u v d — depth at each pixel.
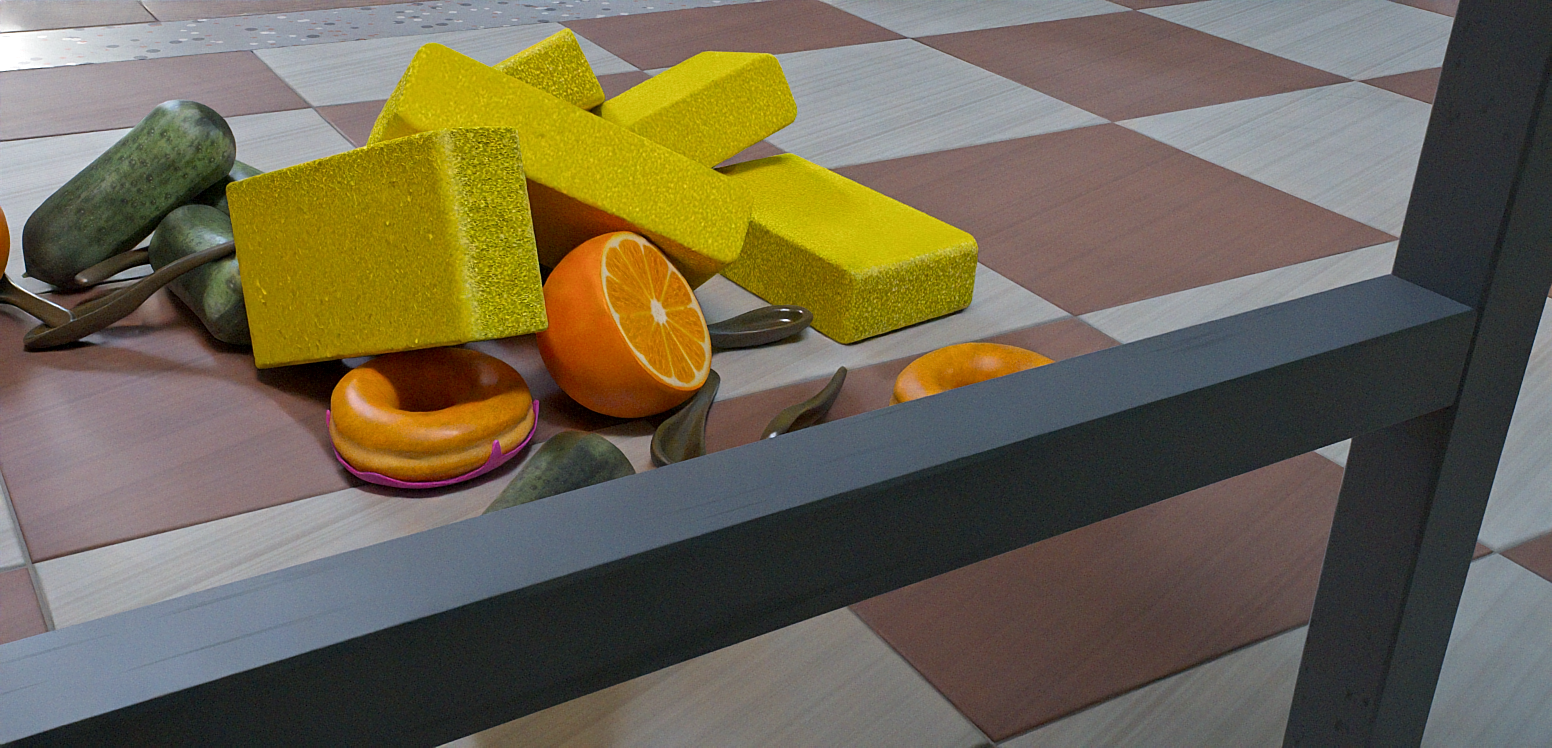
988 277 1.043
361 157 0.769
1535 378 0.939
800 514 0.355
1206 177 1.243
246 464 0.786
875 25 1.634
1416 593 0.521
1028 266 1.064
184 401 0.842
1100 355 0.433
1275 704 0.651
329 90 1.348
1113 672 0.664
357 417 0.760
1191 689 0.657
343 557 0.329
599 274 0.794
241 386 0.860
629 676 0.346
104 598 0.682
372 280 0.778
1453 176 0.471
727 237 0.861
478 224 0.739
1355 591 0.535
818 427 0.389
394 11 1.596
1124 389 0.415
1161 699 0.650
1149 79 1.490
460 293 0.736
